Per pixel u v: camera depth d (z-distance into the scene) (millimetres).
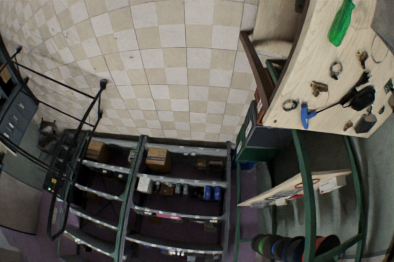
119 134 1804
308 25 147
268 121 362
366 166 336
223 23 654
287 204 1017
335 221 449
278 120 353
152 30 716
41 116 1630
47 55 755
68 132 1777
